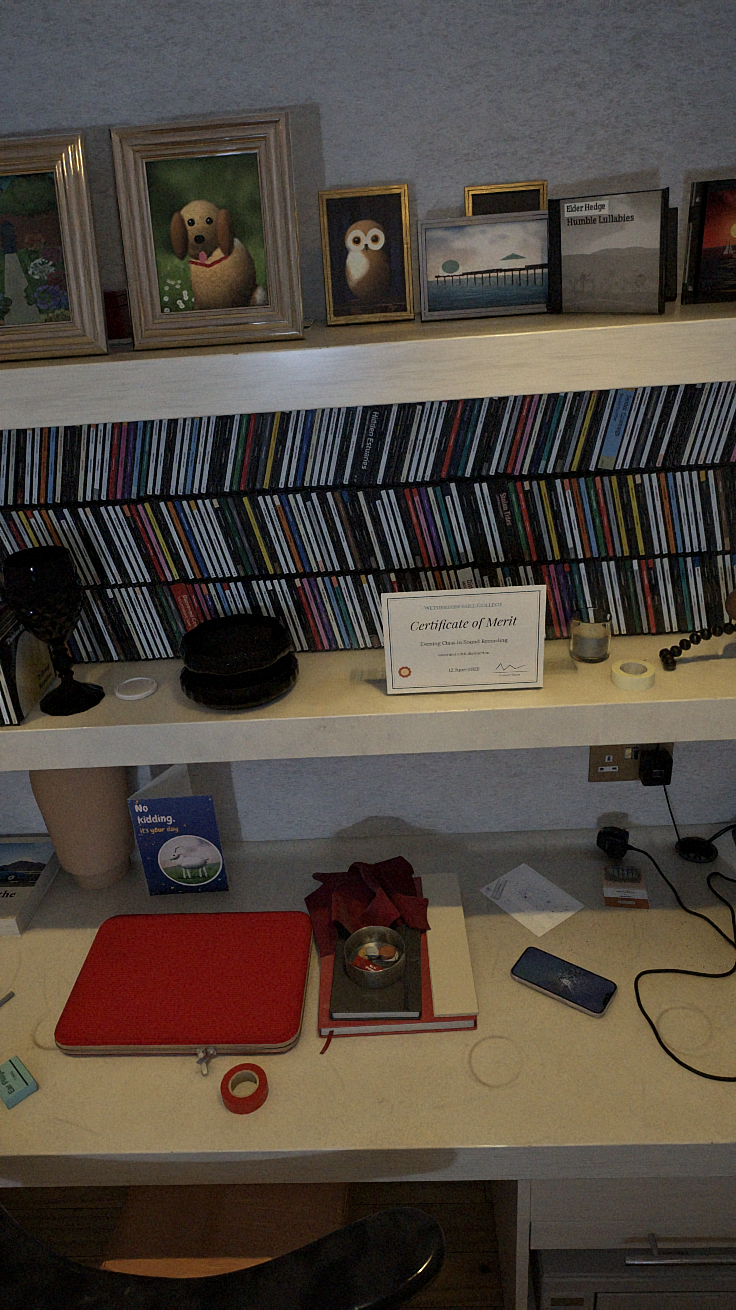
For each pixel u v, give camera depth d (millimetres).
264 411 923
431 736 1103
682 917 1360
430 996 1227
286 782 1549
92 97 1081
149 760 1132
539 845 1541
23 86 1077
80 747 1126
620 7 1024
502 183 1111
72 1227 1716
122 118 1090
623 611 1221
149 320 964
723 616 1219
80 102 1083
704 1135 1038
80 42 1055
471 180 1110
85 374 910
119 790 1459
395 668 1106
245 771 1541
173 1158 1073
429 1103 1102
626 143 1087
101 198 1132
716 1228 1192
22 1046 1226
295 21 1039
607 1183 1151
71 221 933
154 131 917
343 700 1128
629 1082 1108
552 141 1088
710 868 1456
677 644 1206
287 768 1535
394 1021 1193
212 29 1045
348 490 1152
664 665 1136
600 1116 1069
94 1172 1090
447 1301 1550
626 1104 1081
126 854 1515
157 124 916
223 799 1570
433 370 898
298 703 1130
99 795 1438
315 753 1120
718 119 1073
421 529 1173
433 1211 1694
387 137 1091
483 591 1048
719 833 1536
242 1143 1071
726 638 1212
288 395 914
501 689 1125
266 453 1132
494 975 1282
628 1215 1182
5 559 1087
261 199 929
